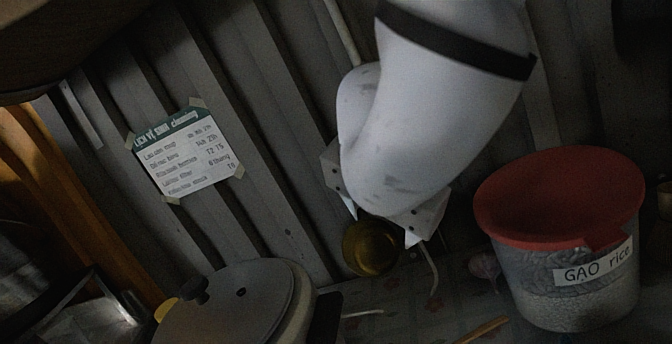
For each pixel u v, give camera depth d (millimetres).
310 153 663
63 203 815
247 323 425
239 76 640
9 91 554
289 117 638
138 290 906
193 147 691
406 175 231
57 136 730
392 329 591
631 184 370
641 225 516
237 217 760
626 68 536
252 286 477
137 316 881
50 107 699
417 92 185
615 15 506
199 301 475
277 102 629
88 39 533
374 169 232
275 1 576
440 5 175
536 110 572
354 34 562
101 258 909
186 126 674
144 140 696
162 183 735
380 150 218
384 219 731
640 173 377
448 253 713
